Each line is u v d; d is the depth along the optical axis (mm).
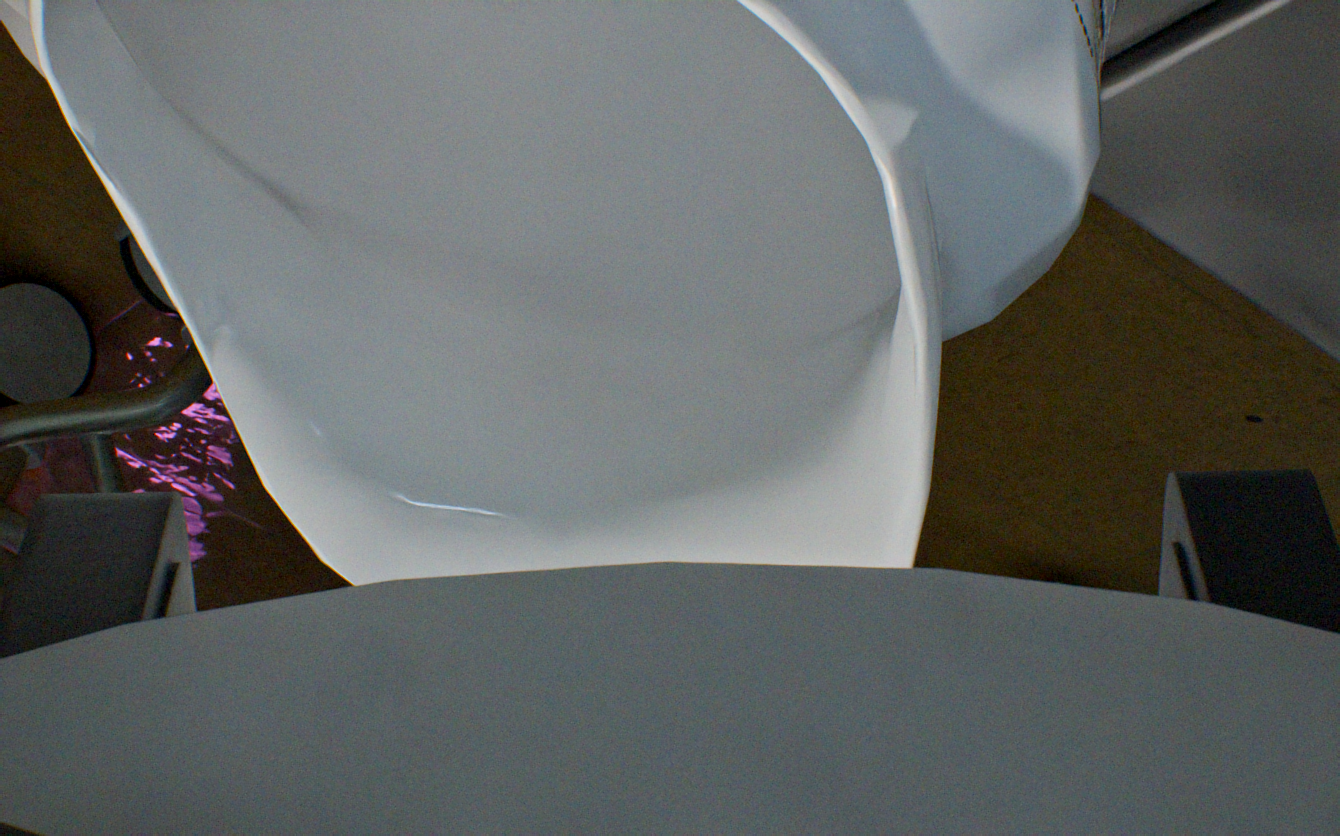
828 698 59
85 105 206
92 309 2378
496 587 64
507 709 58
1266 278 341
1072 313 2025
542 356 223
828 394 209
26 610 90
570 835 54
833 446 204
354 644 61
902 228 186
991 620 62
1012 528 2278
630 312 228
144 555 92
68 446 2586
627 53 240
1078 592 65
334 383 219
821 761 56
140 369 2438
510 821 55
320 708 59
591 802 55
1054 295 2013
